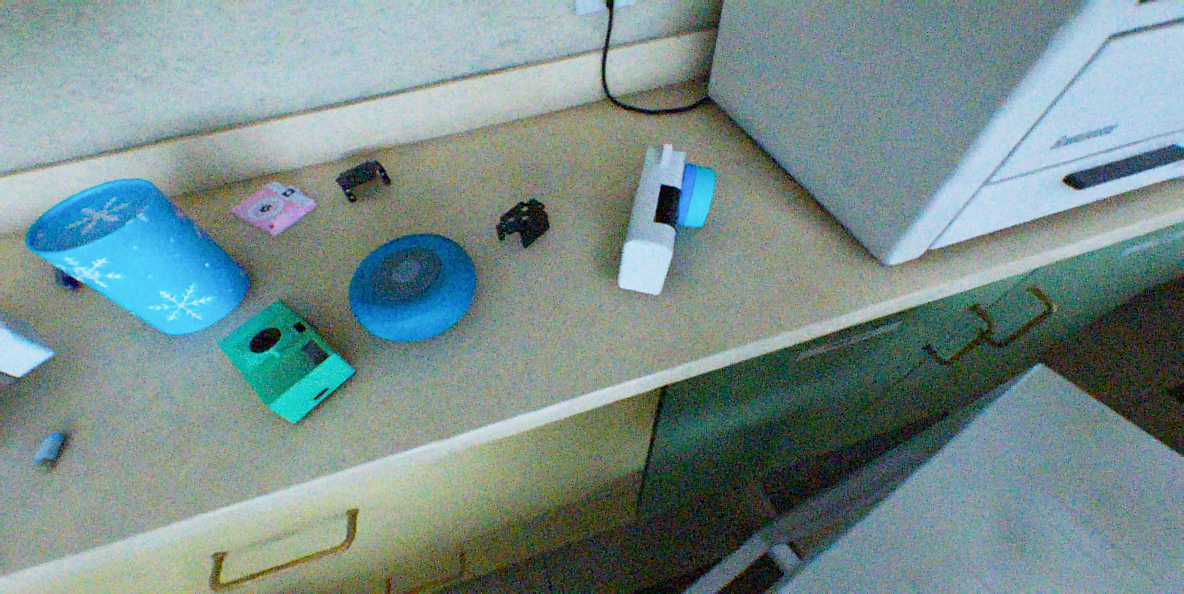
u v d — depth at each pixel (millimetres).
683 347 370
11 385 398
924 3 302
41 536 312
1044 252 405
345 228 503
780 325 376
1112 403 1178
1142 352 1262
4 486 337
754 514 1074
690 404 471
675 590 990
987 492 288
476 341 390
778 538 848
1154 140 359
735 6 500
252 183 576
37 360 366
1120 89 288
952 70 297
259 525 380
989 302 504
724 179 507
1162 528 268
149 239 356
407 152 595
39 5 415
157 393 380
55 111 480
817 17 393
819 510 678
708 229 457
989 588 256
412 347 391
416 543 584
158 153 526
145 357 406
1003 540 271
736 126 575
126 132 514
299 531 420
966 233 388
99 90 477
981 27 274
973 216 367
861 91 370
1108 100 294
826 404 662
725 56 545
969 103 292
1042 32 246
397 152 597
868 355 526
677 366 359
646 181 403
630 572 1018
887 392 726
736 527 1060
